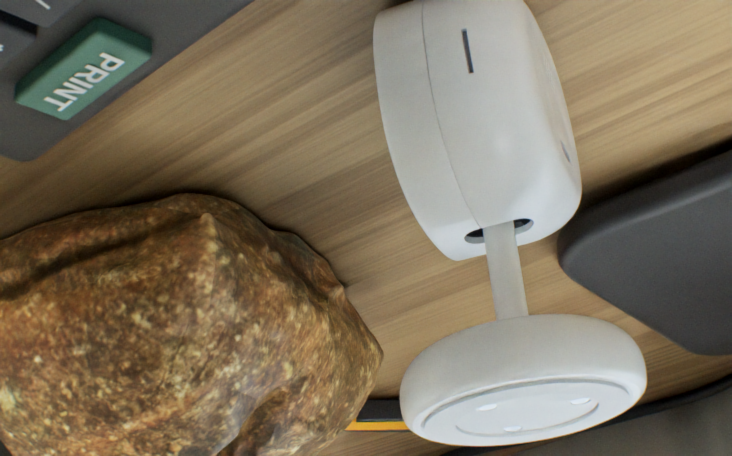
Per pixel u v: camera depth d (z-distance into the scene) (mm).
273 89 296
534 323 215
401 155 237
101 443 323
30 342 316
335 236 381
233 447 344
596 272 384
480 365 213
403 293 434
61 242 330
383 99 240
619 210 352
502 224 247
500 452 687
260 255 330
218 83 290
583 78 305
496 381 212
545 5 273
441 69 237
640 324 496
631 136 337
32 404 318
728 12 281
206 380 317
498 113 232
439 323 467
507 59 235
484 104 232
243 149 323
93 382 313
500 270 243
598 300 462
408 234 386
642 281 396
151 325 310
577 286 445
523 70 235
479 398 216
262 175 338
